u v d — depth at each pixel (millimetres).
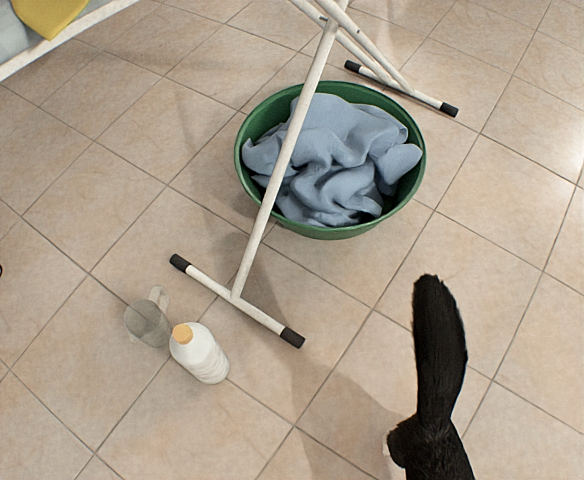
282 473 901
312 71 815
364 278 1086
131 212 1206
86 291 1110
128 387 997
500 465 873
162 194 1226
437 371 609
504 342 994
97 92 1430
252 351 1023
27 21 245
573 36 1464
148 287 1106
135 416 967
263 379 993
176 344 809
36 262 1156
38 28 240
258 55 1454
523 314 1021
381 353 1003
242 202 1199
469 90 1343
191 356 813
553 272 1061
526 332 999
